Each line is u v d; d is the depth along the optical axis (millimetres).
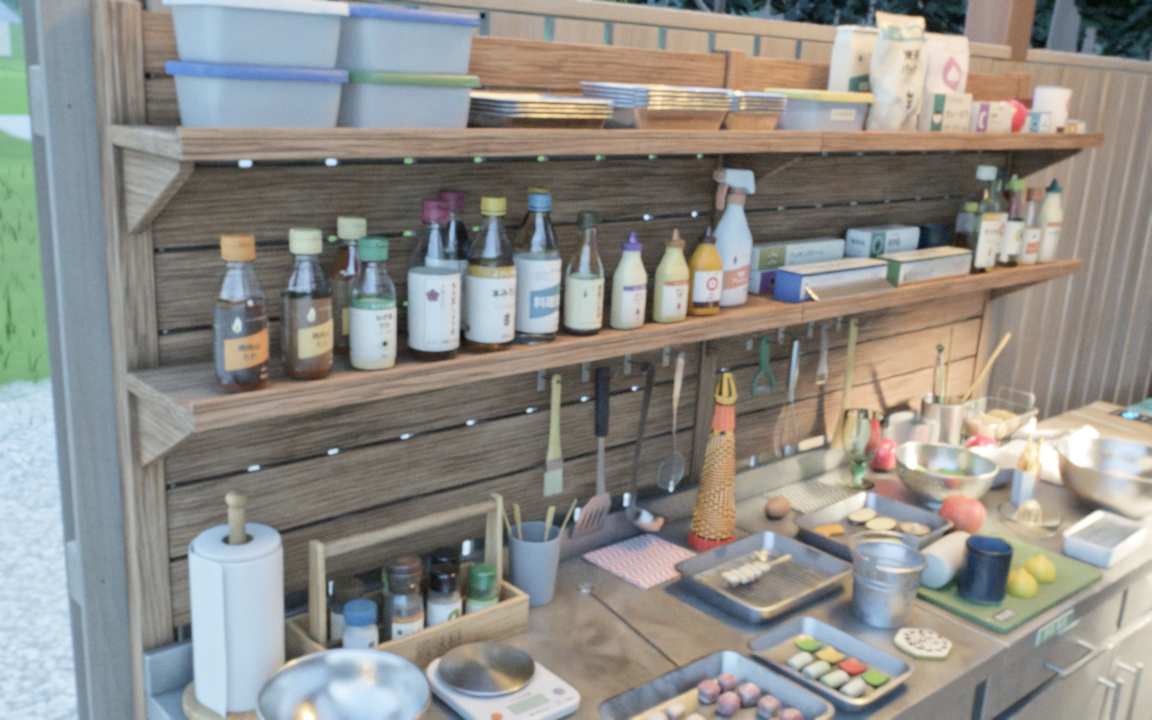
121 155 1283
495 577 1635
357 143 1260
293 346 1336
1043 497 2357
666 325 1702
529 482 1866
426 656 1554
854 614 1786
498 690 1463
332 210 1492
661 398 2043
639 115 1607
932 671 1630
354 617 1485
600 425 1867
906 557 1804
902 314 2542
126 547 1437
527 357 1517
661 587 1846
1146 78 3228
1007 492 2374
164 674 1462
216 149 1151
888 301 2100
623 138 1537
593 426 1938
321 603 1483
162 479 1415
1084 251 3229
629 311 1699
